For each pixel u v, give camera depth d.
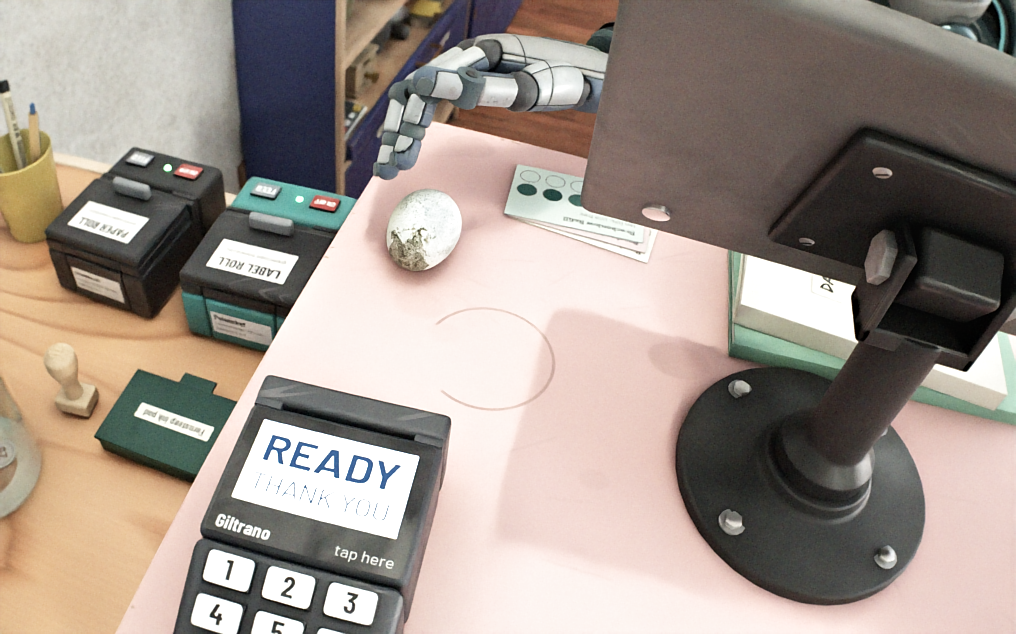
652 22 0.223
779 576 0.341
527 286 0.462
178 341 0.586
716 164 0.302
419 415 0.329
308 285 0.439
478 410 0.396
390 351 0.415
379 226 0.481
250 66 1.452
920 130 0.231
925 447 0.415
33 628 0.412
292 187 0.630
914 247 0.271
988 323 0.279
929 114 0.220
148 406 0.520
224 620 0.261
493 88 0.407
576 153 2.562
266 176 1.644
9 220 0.611
